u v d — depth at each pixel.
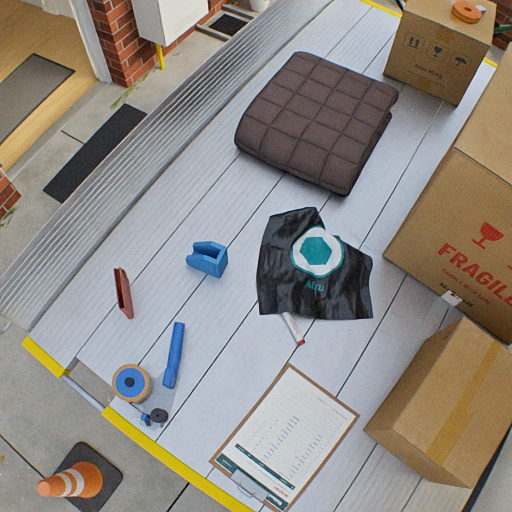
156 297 1.164
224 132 1.377
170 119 1.192
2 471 1.749
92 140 2.463
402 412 0.817
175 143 1.295
